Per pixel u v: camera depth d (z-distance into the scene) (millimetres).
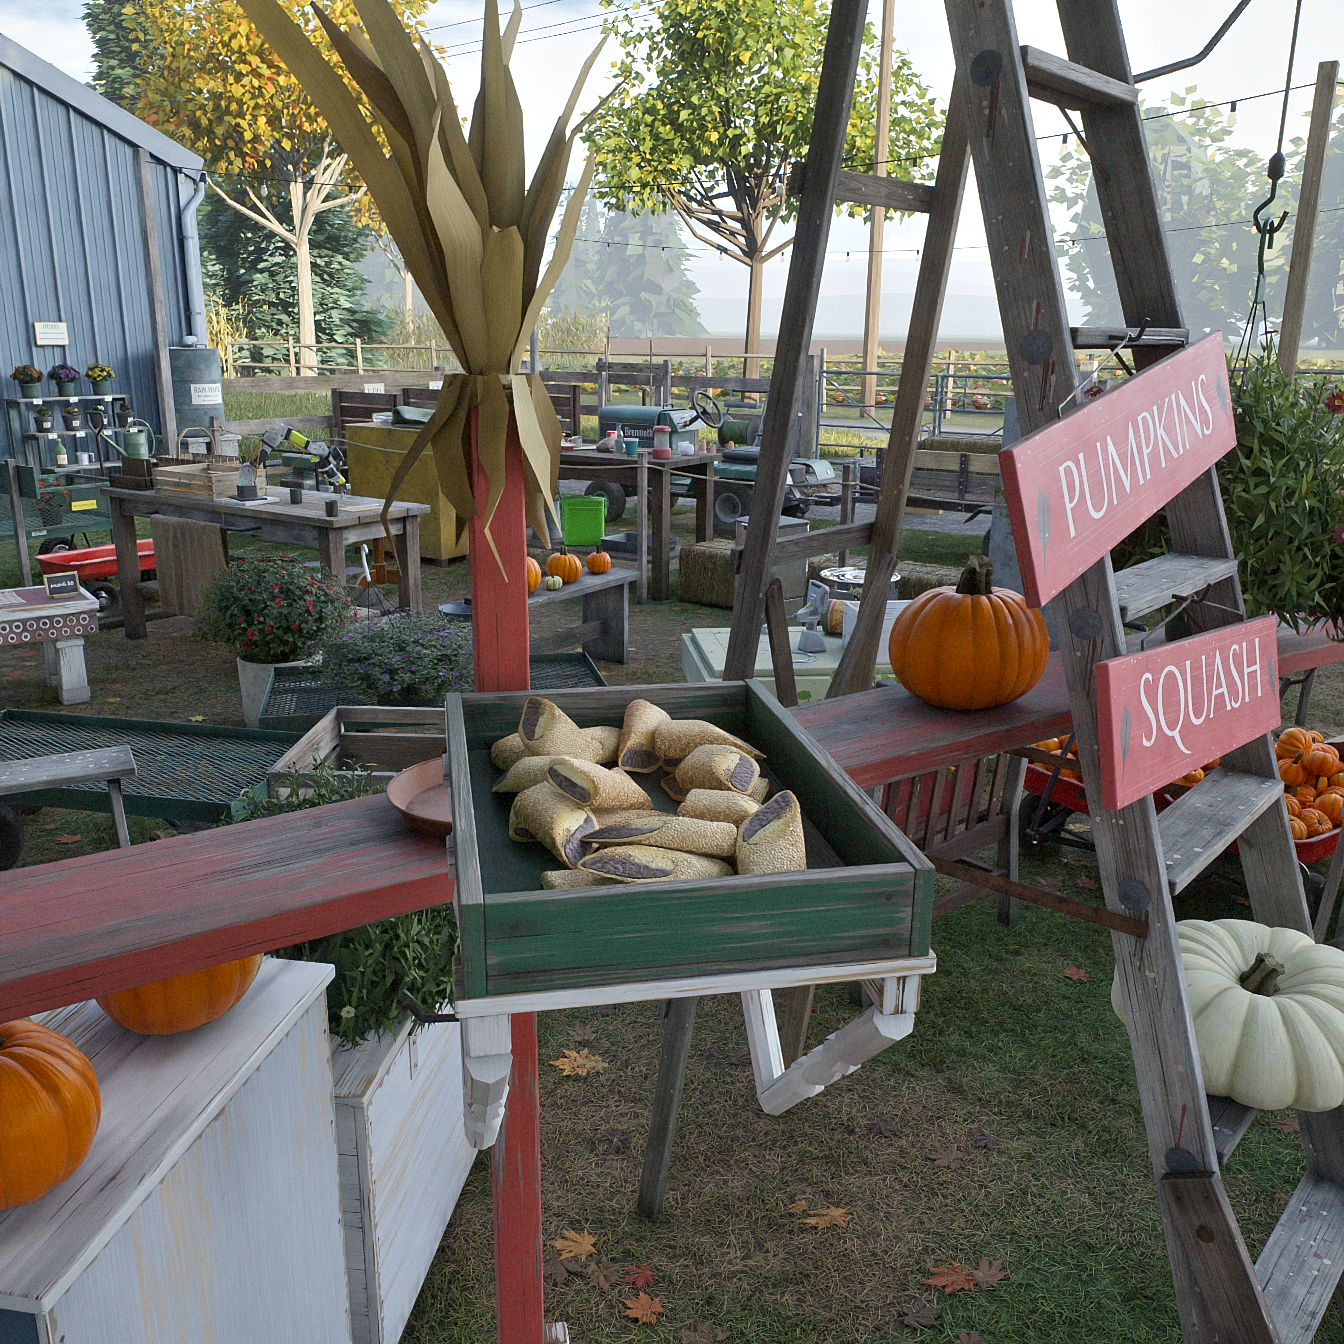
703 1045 2875
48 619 5231
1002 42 1471
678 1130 2566
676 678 5886
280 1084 1535
